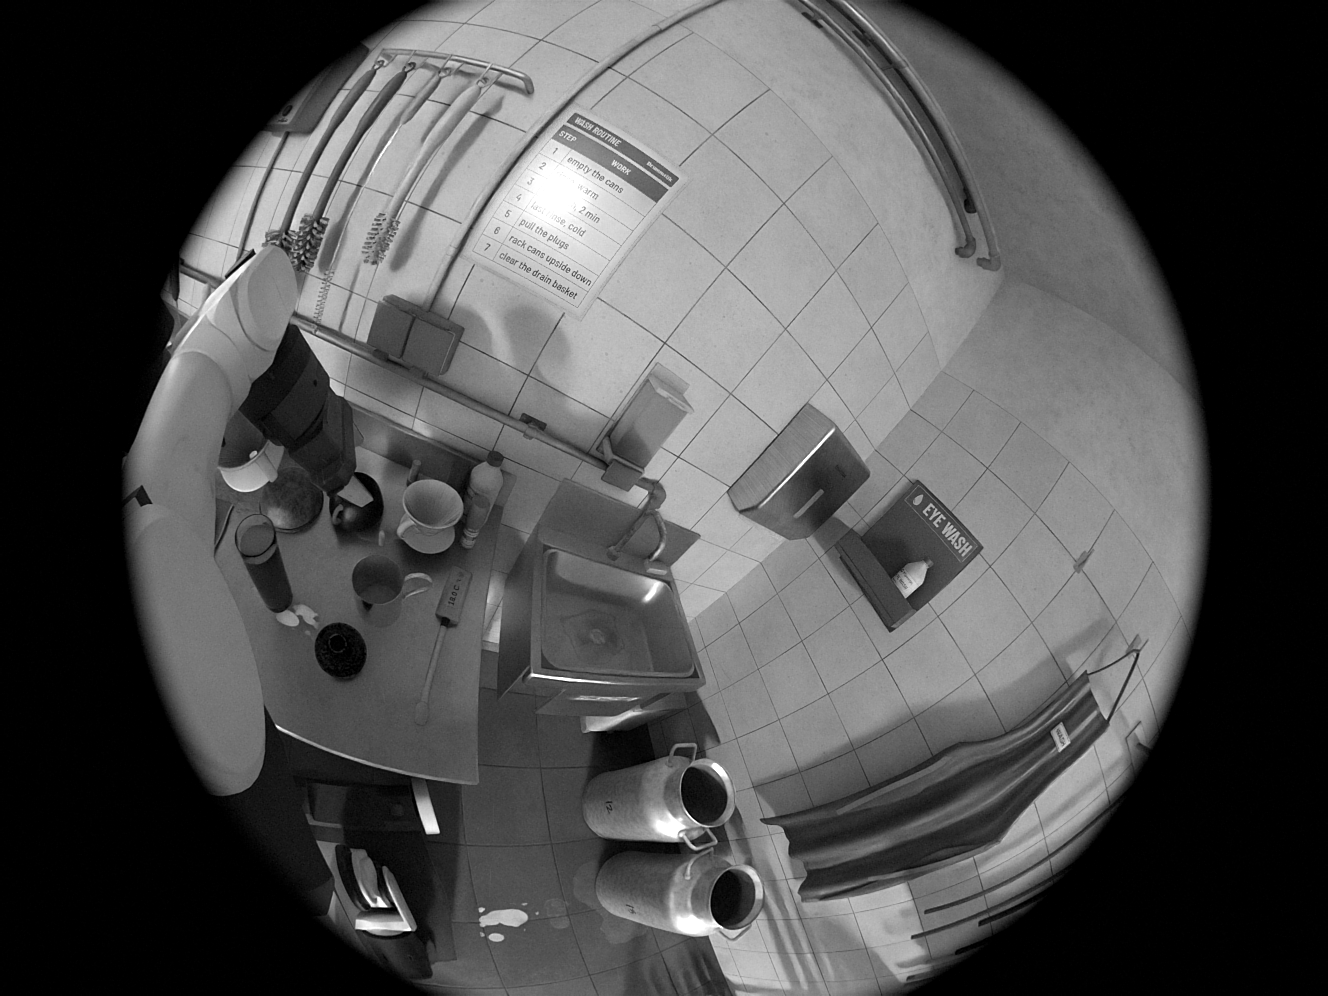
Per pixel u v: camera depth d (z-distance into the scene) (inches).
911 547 29.15
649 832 25.27
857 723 26.10
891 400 32.37
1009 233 14.80
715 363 25.38
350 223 9.27
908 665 24.77
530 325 19.85
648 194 15.47
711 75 8.90
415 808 17.62
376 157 6.71
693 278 20.39
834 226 18.53
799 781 27.20
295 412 5.29
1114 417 9.05
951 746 15.68
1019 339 20.78
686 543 38.30
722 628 47.42
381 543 16.46
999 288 22.78
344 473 8.25
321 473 7.52
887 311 24.56
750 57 7.33
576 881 22.73
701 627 50.89
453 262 15.04
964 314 25.62
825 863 17.33
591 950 12.07
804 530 35.18
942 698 20.16
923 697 21.85
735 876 22.29
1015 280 20.11
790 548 43.32
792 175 15.38
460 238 13.69
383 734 9.23
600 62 6.95
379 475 19.84
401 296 14.96
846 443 27.99
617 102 10.10
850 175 15.12
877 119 10.38
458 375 20.39
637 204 15.84
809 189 16.23
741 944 13.82
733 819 29.96
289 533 11.01
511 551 33.23
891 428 35.45
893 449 34.94
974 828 8.57
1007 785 8.66
